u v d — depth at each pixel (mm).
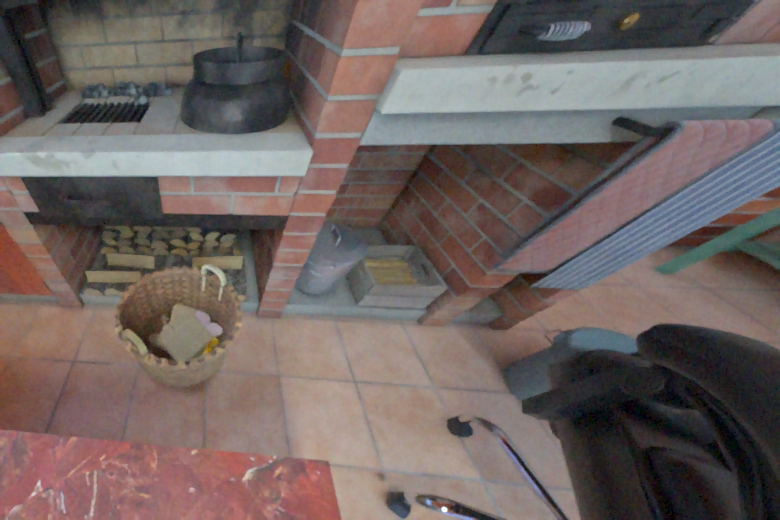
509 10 491
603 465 460
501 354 1111
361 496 834
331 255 1039
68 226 1198
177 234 1397
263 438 951
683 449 432
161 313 1237
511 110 536
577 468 489
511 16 496
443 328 1203
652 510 394
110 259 1359
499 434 790
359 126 611
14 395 1096
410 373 1077
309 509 201
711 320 1166
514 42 522
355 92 562
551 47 523
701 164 532
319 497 205
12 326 1323
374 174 1317
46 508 209
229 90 675
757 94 484
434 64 517
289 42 911
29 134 800
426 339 1171
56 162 721
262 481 213
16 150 724
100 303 1372
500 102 527
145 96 936
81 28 979
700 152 516
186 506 205
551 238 694
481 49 537
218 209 824
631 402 476
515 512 793
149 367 875
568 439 519
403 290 1092
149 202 816
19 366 1180
